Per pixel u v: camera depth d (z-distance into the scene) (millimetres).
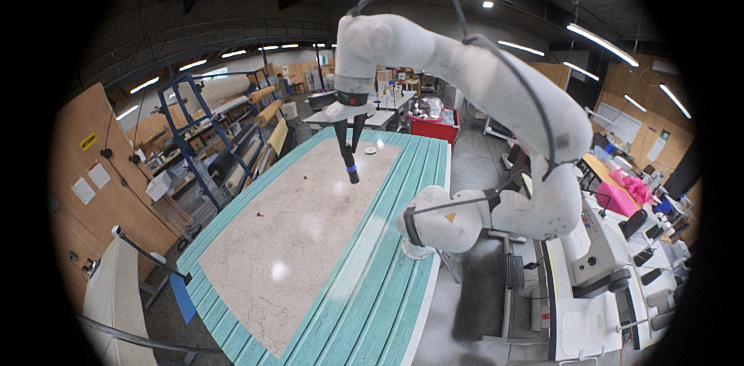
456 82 209
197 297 375
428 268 529
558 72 3512
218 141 2872
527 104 113
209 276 465
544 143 123
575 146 94
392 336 363
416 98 5926
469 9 5645
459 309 911
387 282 504
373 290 485
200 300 370
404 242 622
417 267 537
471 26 6680
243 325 346
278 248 613
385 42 146
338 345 343
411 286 485
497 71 115
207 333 632
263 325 363
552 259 442
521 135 147
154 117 2748
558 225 138
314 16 8132
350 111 291
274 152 2550
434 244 309
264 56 5318
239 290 448
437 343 749
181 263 478
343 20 165
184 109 643
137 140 2265
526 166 1375
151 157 2776
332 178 964
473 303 922
